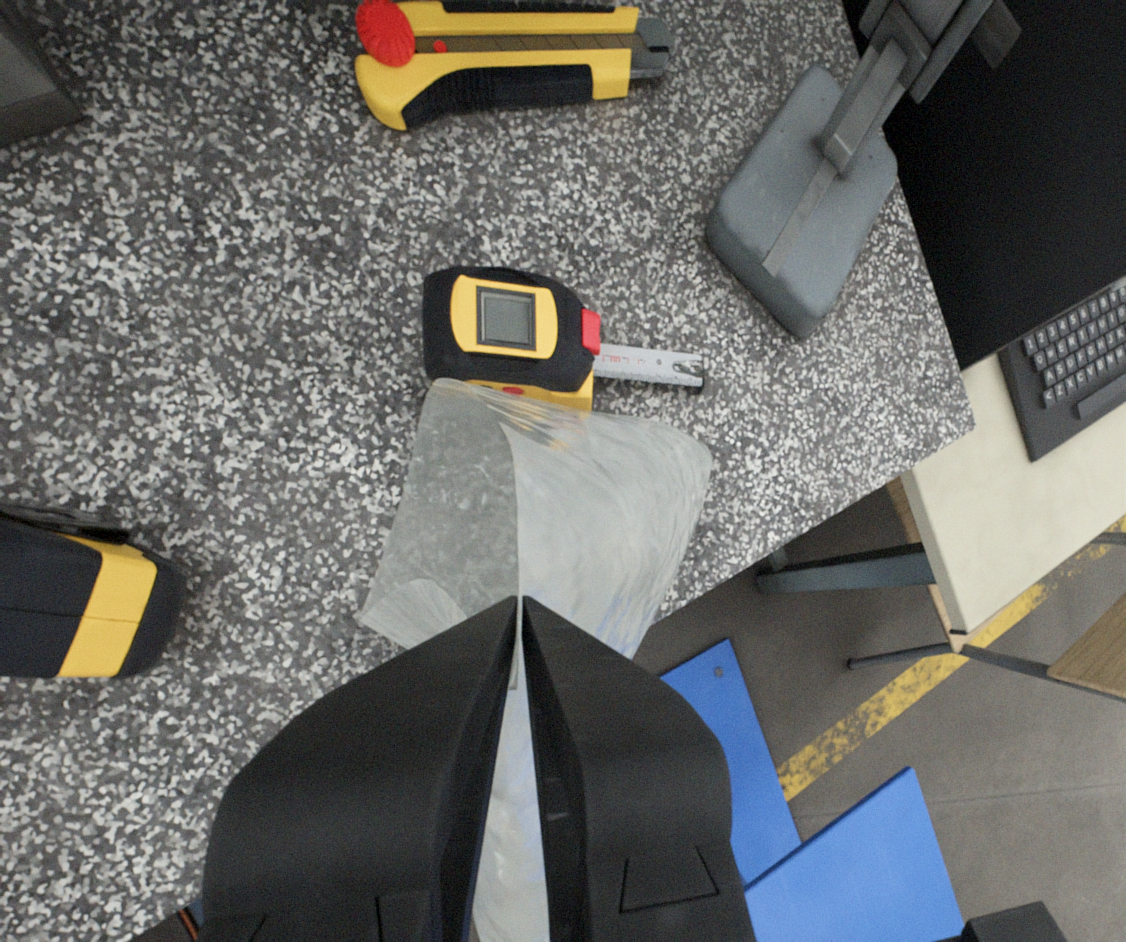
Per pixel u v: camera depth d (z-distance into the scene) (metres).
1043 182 0.401
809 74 0.351
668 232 0.353
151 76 0.267
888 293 0.410
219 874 0.053
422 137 0.306
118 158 0.263
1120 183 0.360
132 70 0.265
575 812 0.074
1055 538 0.689
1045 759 1.659
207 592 0.273
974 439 0.647
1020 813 1.625
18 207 0.251
